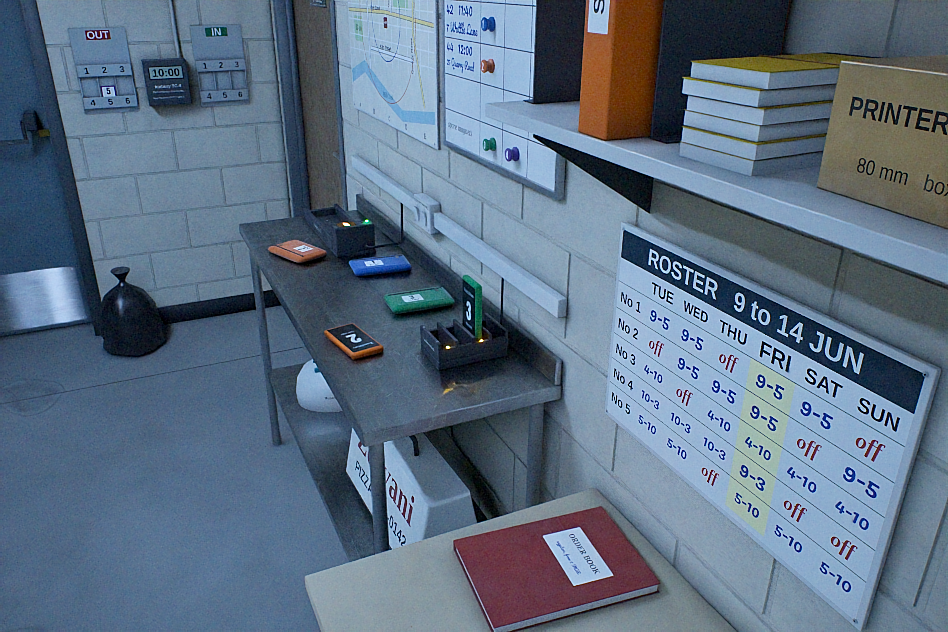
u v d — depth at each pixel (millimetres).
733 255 1074
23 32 3393
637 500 1417
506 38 1539
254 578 2318
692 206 1135
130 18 3403
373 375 1637
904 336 850
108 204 3655
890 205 611
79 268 3866
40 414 3173
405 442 1977
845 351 910
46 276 3814
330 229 2529
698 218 1128
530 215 1604
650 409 1300
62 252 3804
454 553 1364
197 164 3757
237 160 3830
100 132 3523
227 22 3573
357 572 1320
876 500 906
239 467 2838
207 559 2392
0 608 2206
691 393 1191
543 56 1089
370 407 1516
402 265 2197
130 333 3586
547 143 1096
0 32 3358
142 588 2279
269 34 3670
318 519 2569
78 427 3084
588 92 878
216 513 2596
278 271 2205
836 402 935
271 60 3719
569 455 1629
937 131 565
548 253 1561
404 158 2262
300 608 2209
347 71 2645
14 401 3273
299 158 3808
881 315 873
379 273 2178
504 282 1777
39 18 3256
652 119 870
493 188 1745
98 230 3683
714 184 711
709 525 1229
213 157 3776
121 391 3350
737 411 1102
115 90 3473
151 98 3491
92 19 3343
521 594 1245
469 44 1699
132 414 3176
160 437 3019
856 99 626
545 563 1310
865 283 885
